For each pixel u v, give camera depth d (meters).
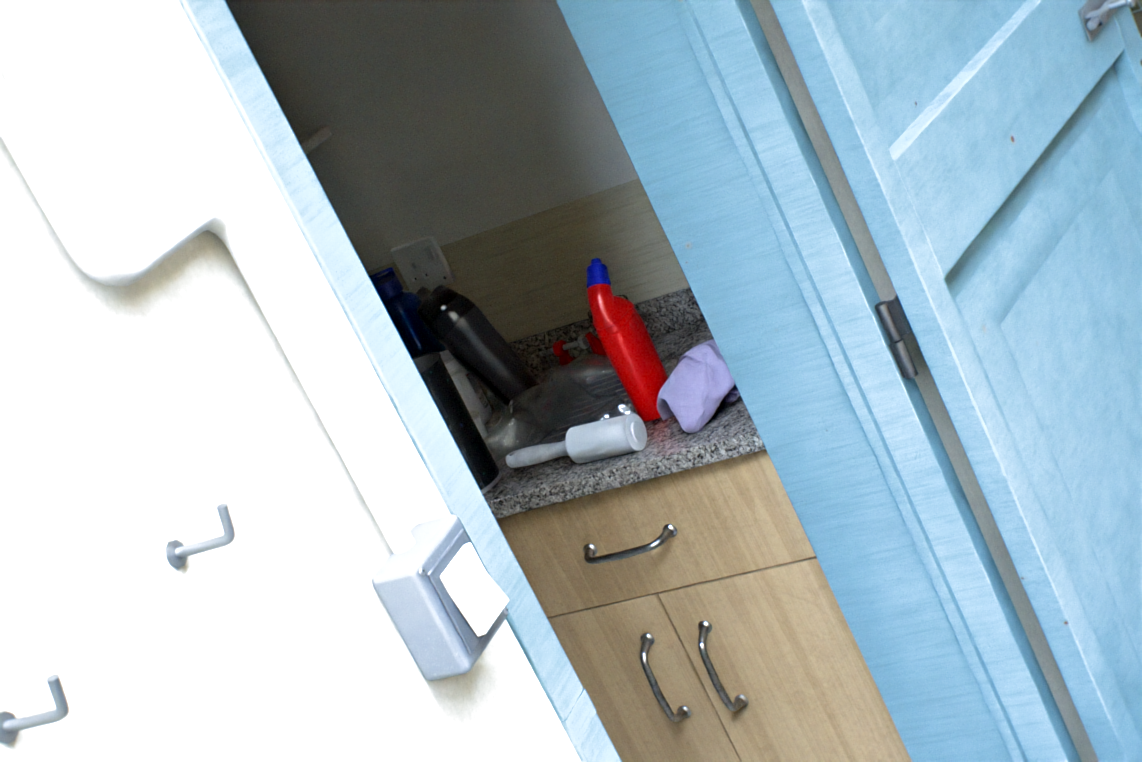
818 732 2.784
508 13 2.963
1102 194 2.823
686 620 2.772
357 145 3.158
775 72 2.269
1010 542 2.428
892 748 2.753
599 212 3.065
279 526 1.298
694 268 2.390
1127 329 2.810
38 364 1.148
